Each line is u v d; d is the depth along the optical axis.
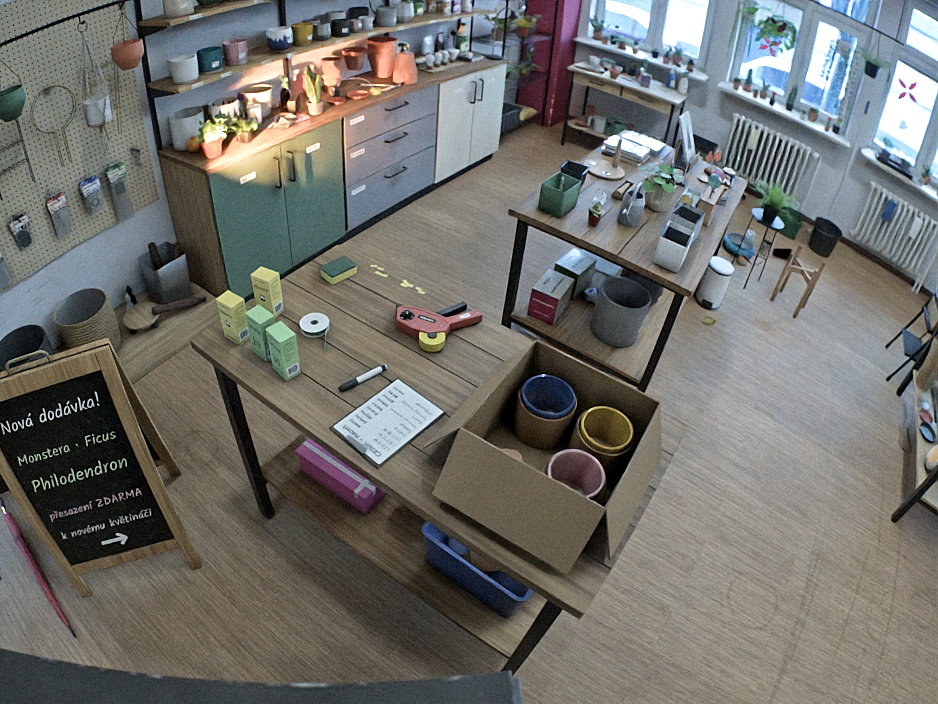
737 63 3.881
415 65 3.145
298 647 1.761
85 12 1.589
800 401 2.590
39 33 1.678
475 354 1.483
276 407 1.347
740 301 3.197
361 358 1.464
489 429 1.274
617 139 2.839
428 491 1.187
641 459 1.088
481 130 4.004
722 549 2.006
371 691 0.733
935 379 2.220
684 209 2.189
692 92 4.239
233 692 0.717
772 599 1.819
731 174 2.608
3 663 0.684
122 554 1.779
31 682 0.673
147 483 1.698
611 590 1.914
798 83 3.571
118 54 1.789
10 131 1.814
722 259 3.024
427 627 1.830
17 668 0.684
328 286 1.676
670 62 4.209
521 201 2.366
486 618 1.622
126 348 2.547
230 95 2.702
